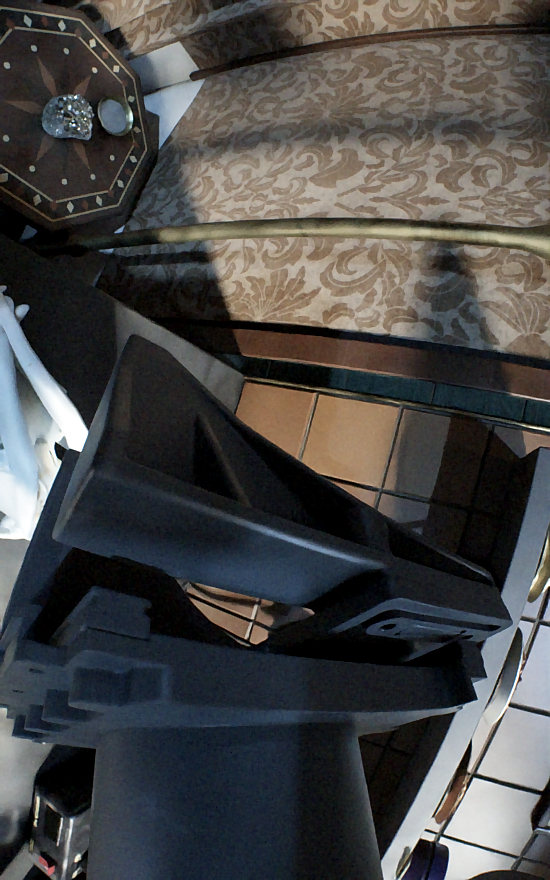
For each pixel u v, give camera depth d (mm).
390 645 92
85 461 57
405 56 556
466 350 458
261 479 100
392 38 565
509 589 259
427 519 424
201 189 659
